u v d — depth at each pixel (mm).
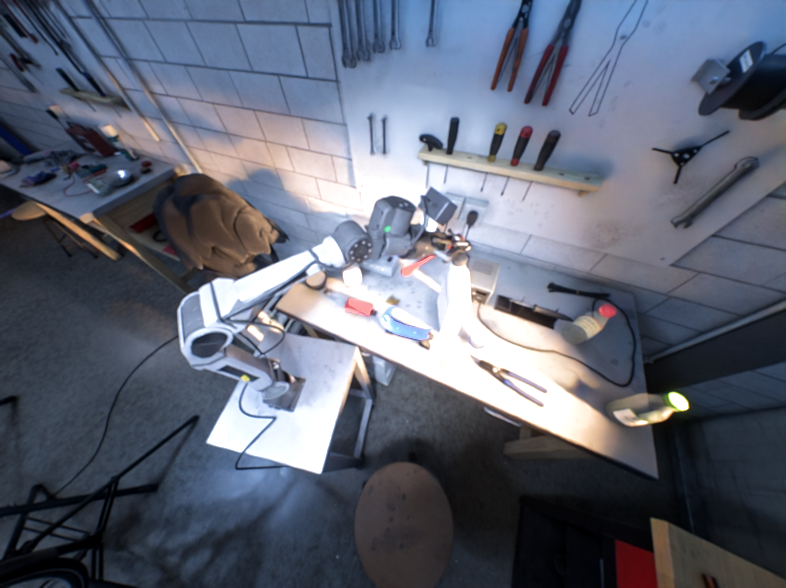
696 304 832
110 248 2219
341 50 702
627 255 788
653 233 710
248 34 800
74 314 1944
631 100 537
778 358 846
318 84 824
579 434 630
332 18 655
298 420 660
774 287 701
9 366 1702
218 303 356
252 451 621
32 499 1176
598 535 761
